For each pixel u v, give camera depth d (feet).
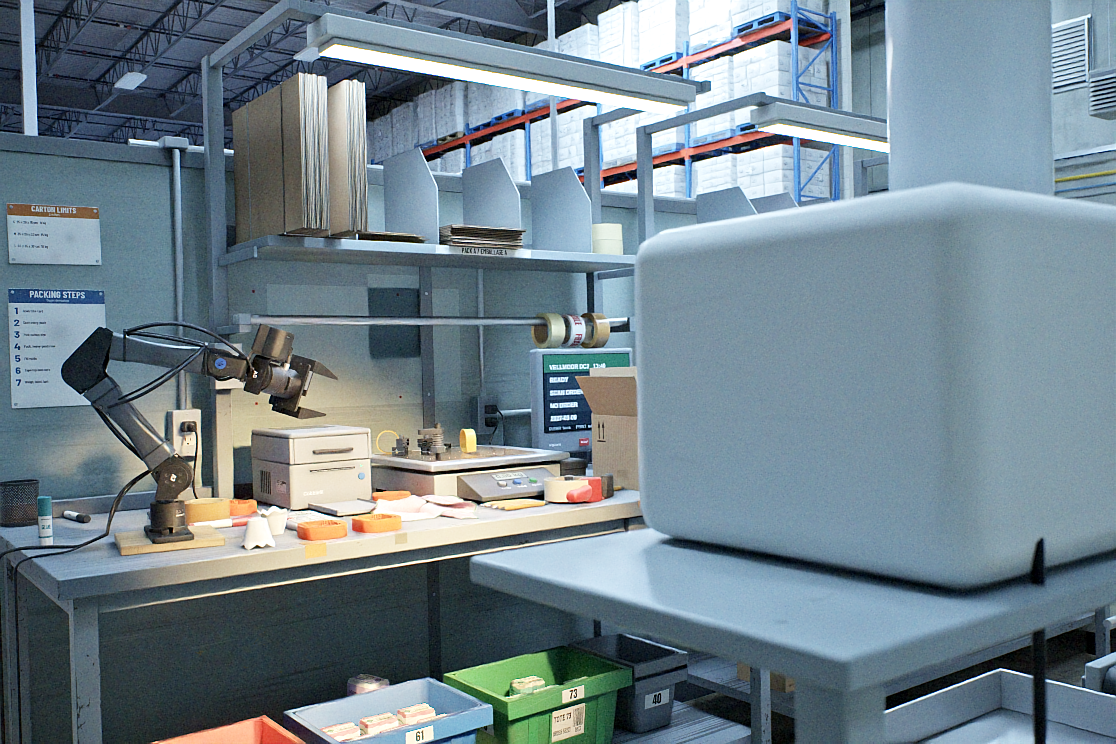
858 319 1.574
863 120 10.886
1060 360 1.569
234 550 6.301
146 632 8.430
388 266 9.769
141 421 6.476
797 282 1.668
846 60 56.408
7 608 7.546
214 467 8.561
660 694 9.416
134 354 6.445
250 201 8.335
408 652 9.895
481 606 10.399
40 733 7.953
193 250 8.663
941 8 1.935
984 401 1.458
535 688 8.968
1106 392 1.658
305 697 9.262
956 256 1.455
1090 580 1.575
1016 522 1.492
